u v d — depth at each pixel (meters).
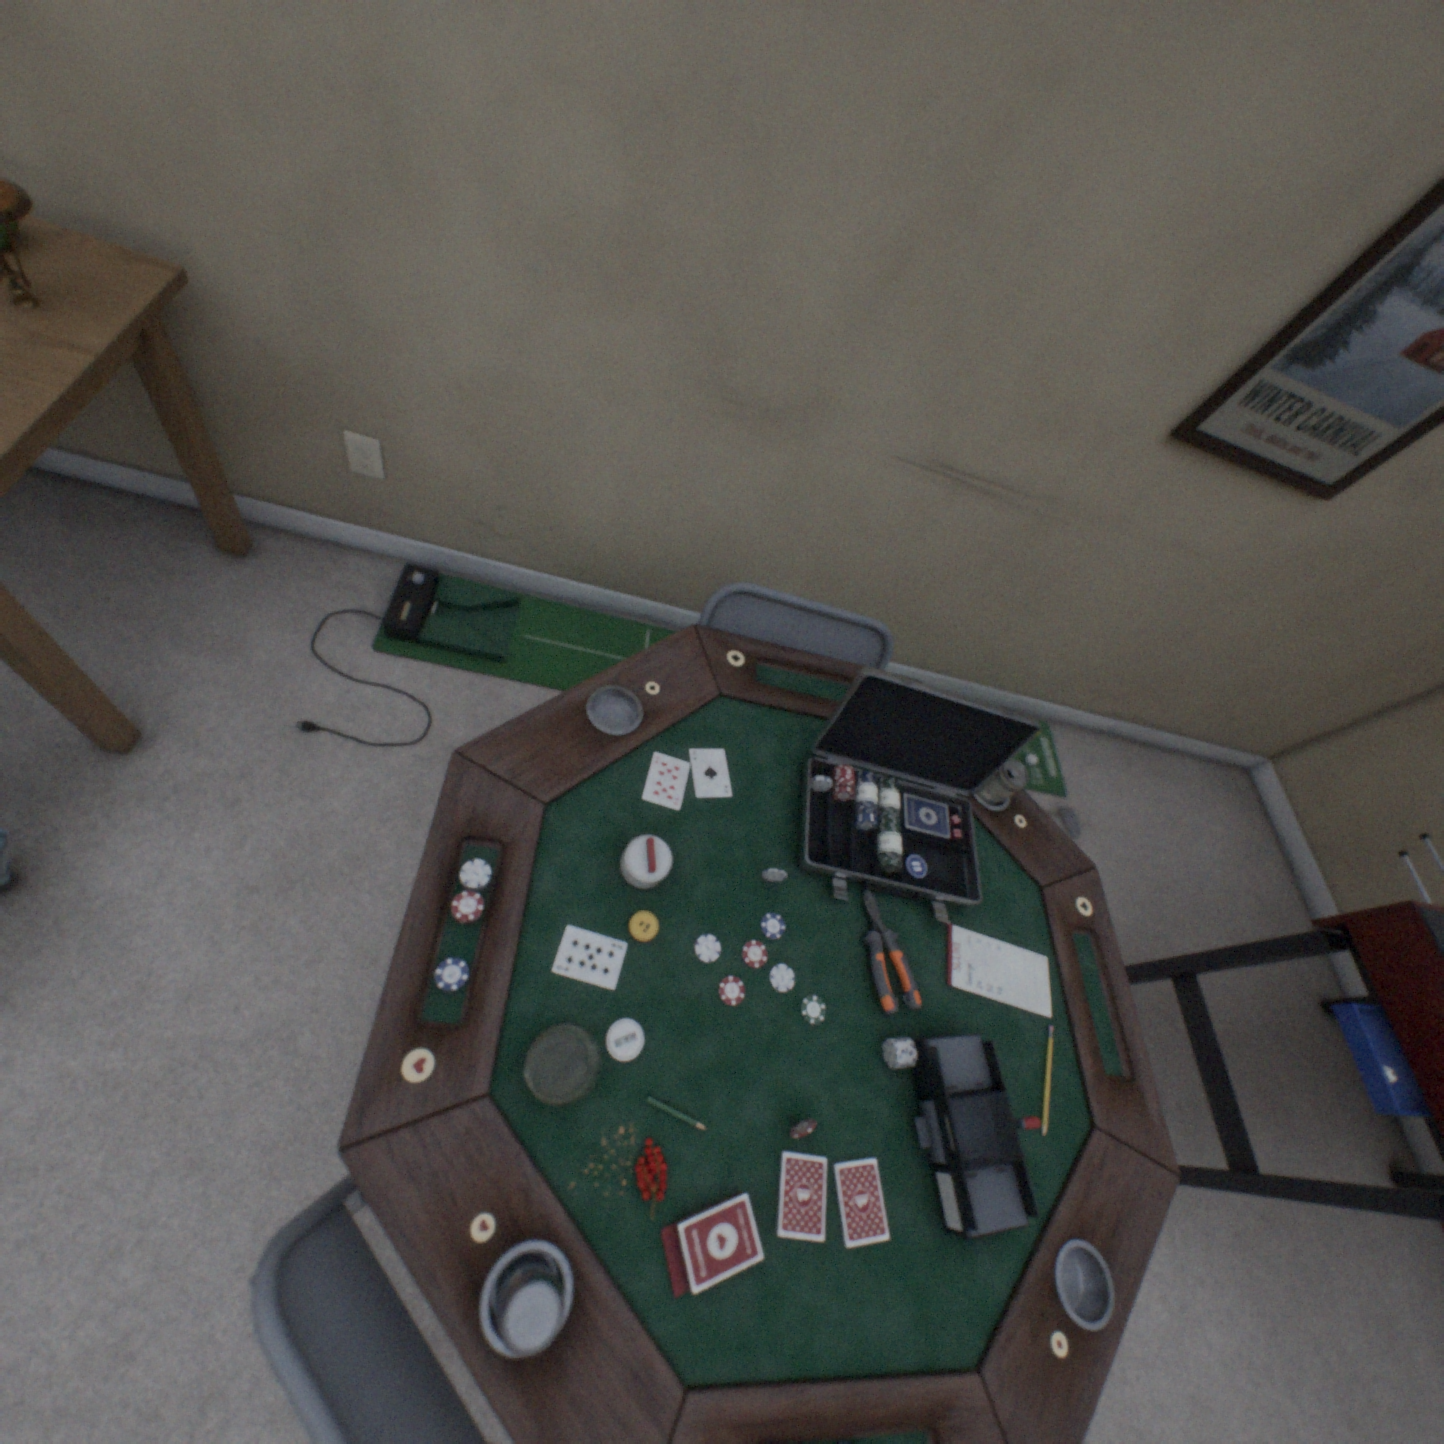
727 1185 0.806
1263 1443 1.559
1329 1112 2.099
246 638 1.704
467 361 1.441
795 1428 0.707
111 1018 1.260
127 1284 1.104
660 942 0.923
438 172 1.146
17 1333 1.042
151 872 1.394
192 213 1.219
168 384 1.365
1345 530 1.727
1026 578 1.938
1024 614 2.077
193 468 1.551
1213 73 0.991
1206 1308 1.670
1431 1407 1.736
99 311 1.142
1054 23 0.954
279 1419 1.086
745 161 1.111
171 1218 1.158
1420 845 2.272
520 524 1.849
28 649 1.145
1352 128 1.038
